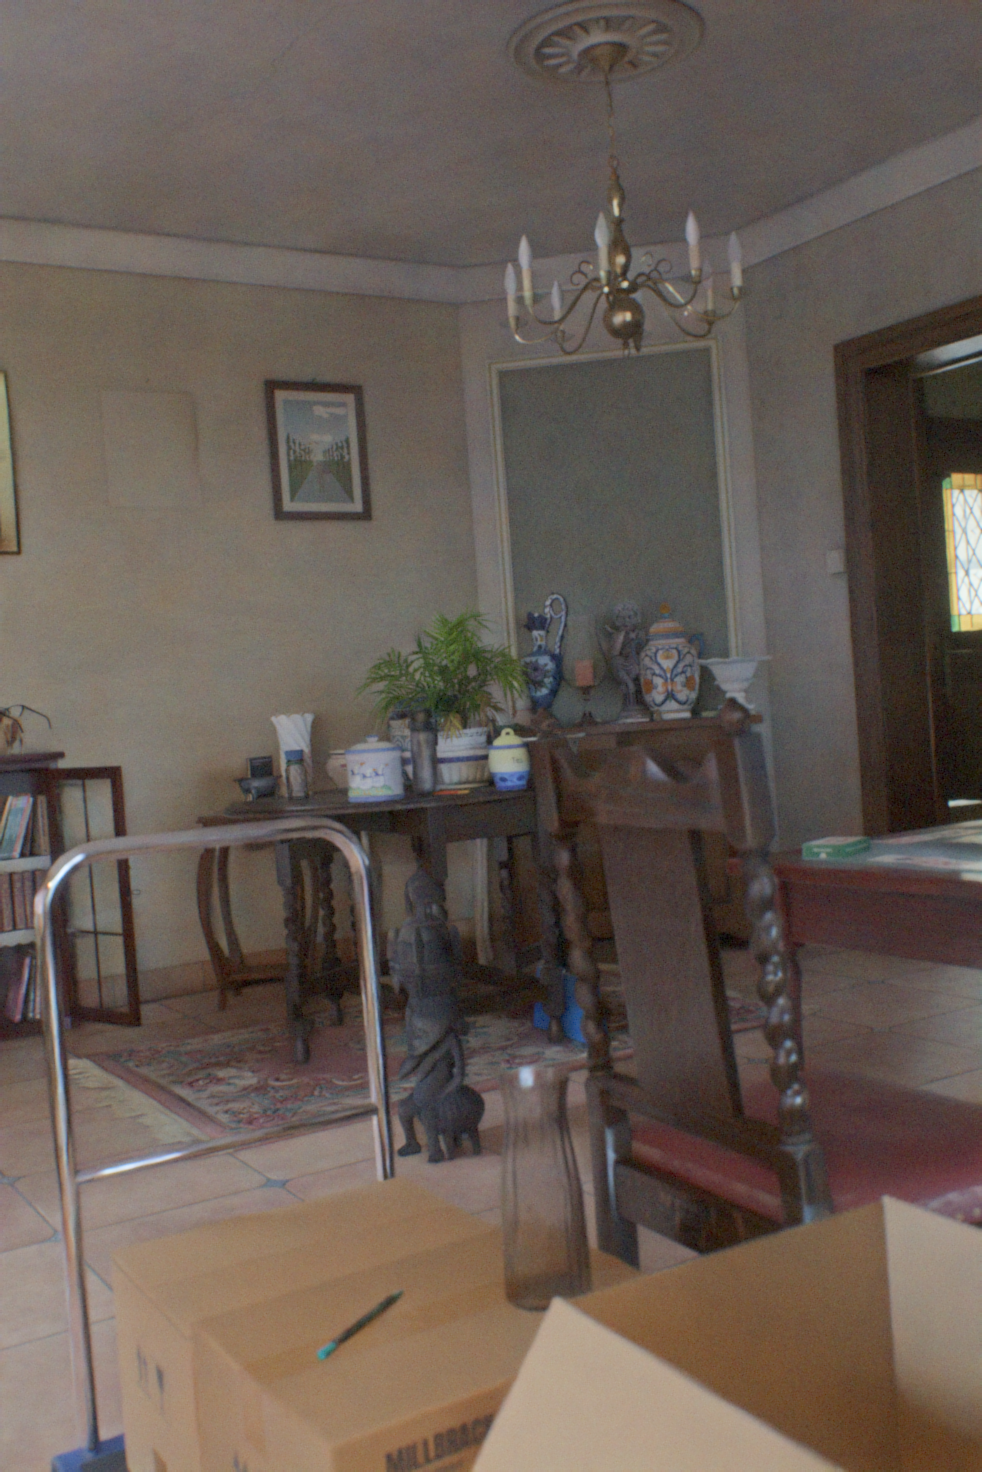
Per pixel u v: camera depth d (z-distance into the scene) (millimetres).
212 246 5204
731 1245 1536
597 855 5399
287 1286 1460
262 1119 3479
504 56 3871
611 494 5763
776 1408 1052
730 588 5692
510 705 5858
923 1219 1073
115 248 5048
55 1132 1632
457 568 5822
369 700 5609
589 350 5739
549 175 4784
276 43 3703
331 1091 3698
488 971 4293
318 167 4569
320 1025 4484
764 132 4541
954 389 7360
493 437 5821
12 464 4892
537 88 4091
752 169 4863
